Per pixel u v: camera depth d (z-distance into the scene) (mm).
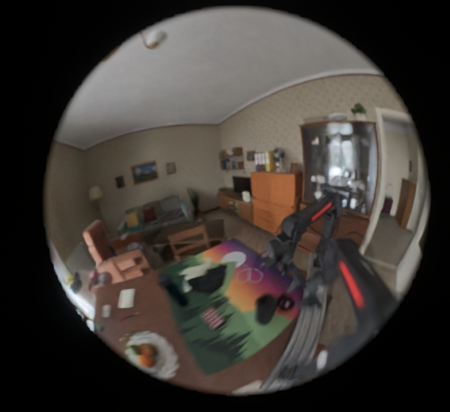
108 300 241
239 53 629
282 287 489
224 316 370
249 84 1363
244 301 447
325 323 476
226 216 3245
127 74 363
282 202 1688
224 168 3229
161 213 2539
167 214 2534
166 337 210
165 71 672
